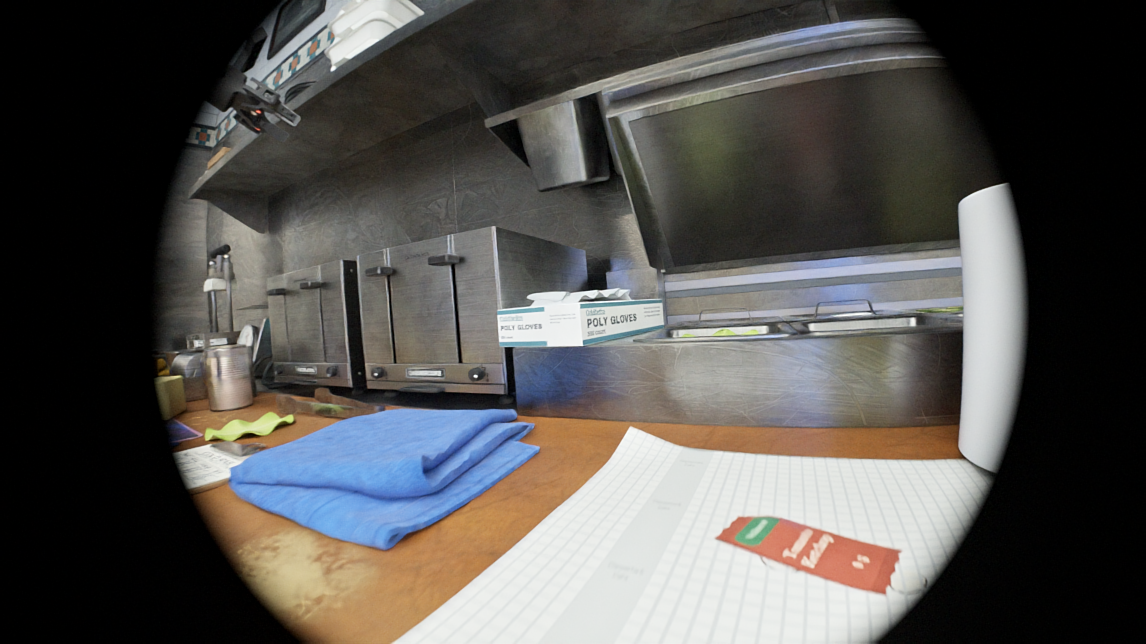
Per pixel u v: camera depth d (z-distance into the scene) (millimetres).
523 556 189
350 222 1205
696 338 402
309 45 1325
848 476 237
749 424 366
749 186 534
